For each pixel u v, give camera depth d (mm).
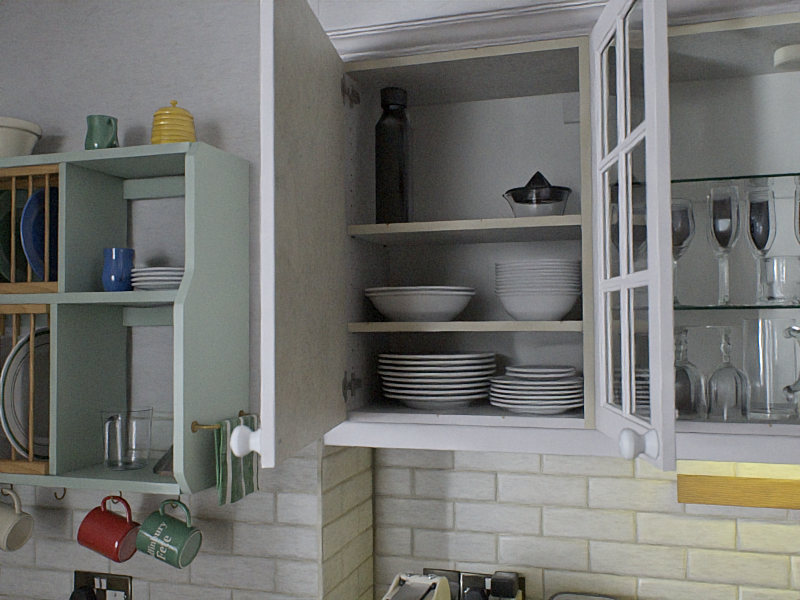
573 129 1704
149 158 1470
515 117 1742
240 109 1622
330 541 1563
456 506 1763
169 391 1652
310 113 1261
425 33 1474
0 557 1760
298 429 1162
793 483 1540
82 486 1428
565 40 1429
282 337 1082
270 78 1055
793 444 1289
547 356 1706
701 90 1629
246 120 1617
